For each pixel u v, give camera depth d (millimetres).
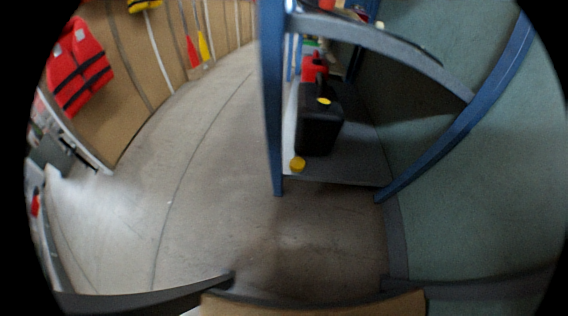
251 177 601
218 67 1356
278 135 286
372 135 653
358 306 218
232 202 532
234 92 984
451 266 192
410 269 330
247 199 546
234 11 1352
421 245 319
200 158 626
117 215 375
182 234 429
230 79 1131
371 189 624
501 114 97
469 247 160
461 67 172
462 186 217
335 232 508
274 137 291
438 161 305
